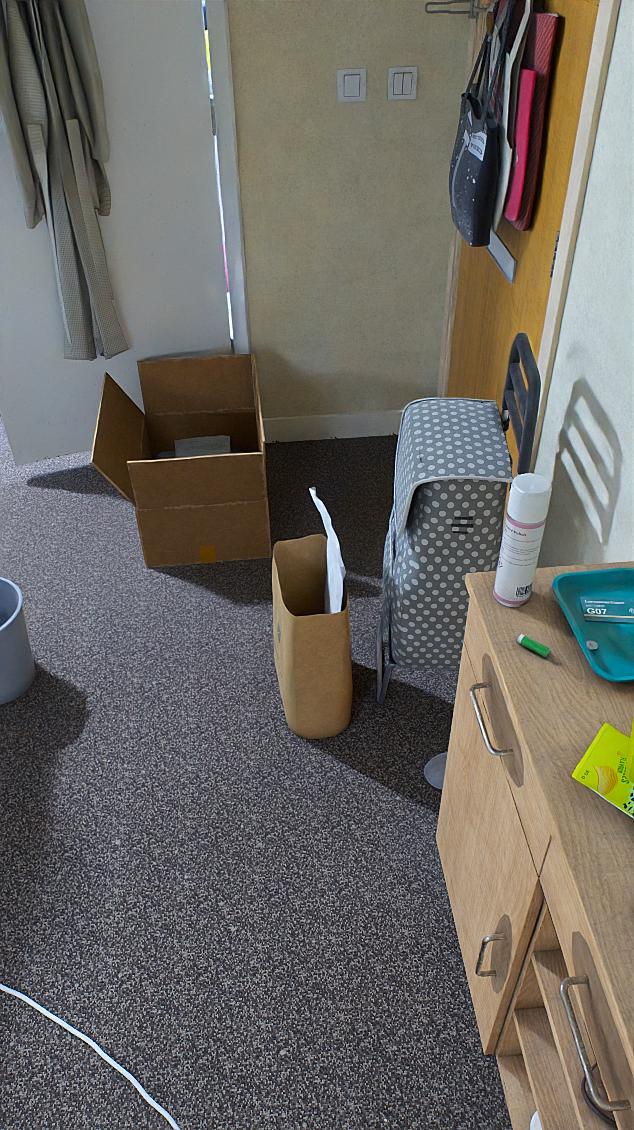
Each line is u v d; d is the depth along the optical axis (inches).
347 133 101.32
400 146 102.81
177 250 108.72
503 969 53.86
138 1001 66.67
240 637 96.77
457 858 65.67
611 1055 36.34
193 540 104.28
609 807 41.38
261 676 92.23
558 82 71.09
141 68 94.86
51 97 87.59
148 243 106.79
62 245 100.94
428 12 90.09
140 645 96.06
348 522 112.60
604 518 67.98
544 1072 52.31
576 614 51.41
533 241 79.91
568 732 44.85
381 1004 66.21
